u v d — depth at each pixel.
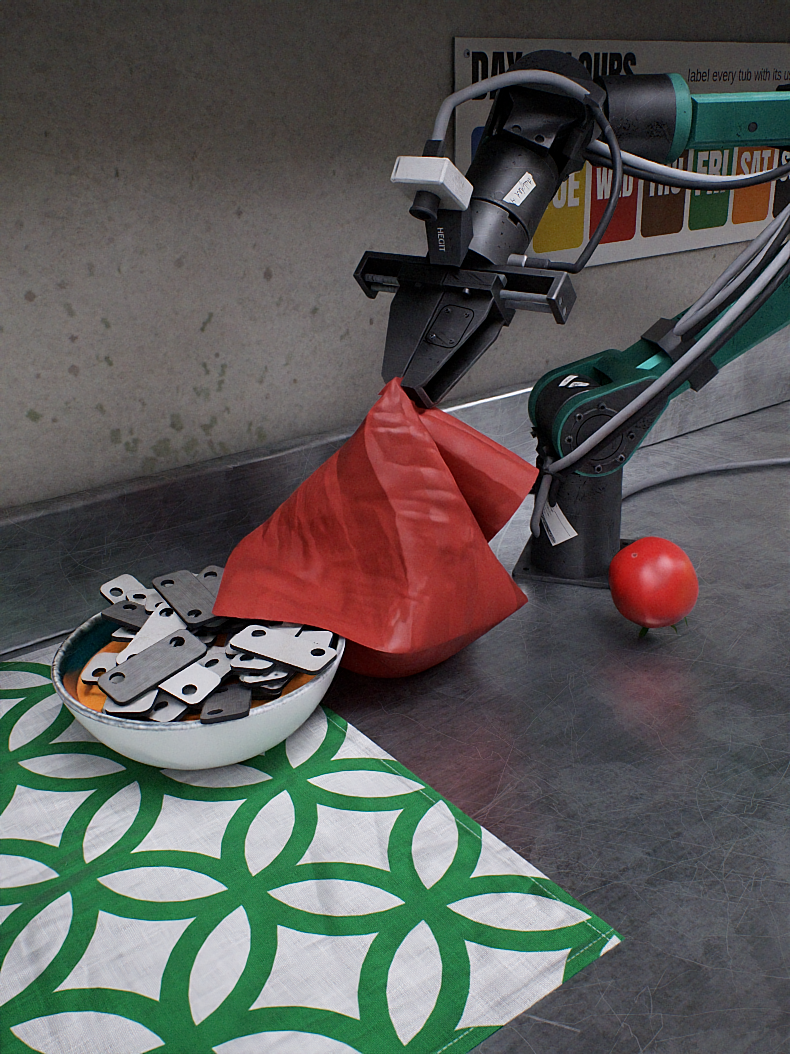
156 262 0.708
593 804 0.529
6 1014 0.415
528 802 0.533
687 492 0.948
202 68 0.687
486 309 0.603
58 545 0.698
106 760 0.578
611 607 0.736
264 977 0.429
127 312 0.705
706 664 0.657
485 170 0.632
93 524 0.709
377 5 0.754
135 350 0.717
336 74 0.750
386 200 0.810
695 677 0.643
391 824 0.518
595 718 0.604
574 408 0.707
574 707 0.615
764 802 0.527
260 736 0.529
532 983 0.421
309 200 0.767
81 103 0.646
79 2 0.627
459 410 0.892
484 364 0.929
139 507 0.727
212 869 0.491
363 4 0.747
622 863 0.488
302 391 0.815
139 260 0.700
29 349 0.671
